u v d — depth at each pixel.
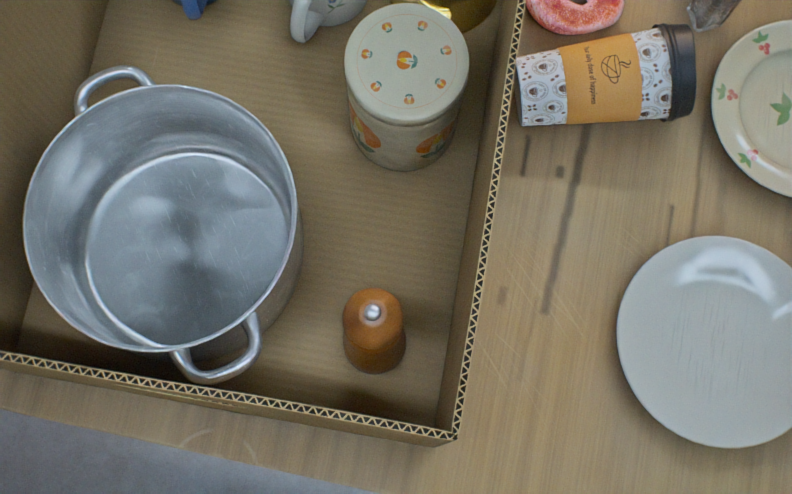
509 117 0.898
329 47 0.907
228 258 0.855
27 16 0.751
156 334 0.839
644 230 0.872
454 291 0.852
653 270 0.844
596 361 0.844
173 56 0.904
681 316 0.847
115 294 0.847
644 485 0.819
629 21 0.921
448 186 0.874
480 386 0.838
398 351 0.791
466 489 0.818
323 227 0.865
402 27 0.764
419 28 0.763
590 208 0.877
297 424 0.830
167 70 0.901
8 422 1.712
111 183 0.867
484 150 0.751
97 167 0.836
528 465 0.823
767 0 0.927
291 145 0.883
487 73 0.901
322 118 0.890
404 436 0.660
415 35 0.762
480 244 0.625
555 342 0.848
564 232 0.871
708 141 0.893
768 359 0.838
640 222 0.874
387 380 0.832
